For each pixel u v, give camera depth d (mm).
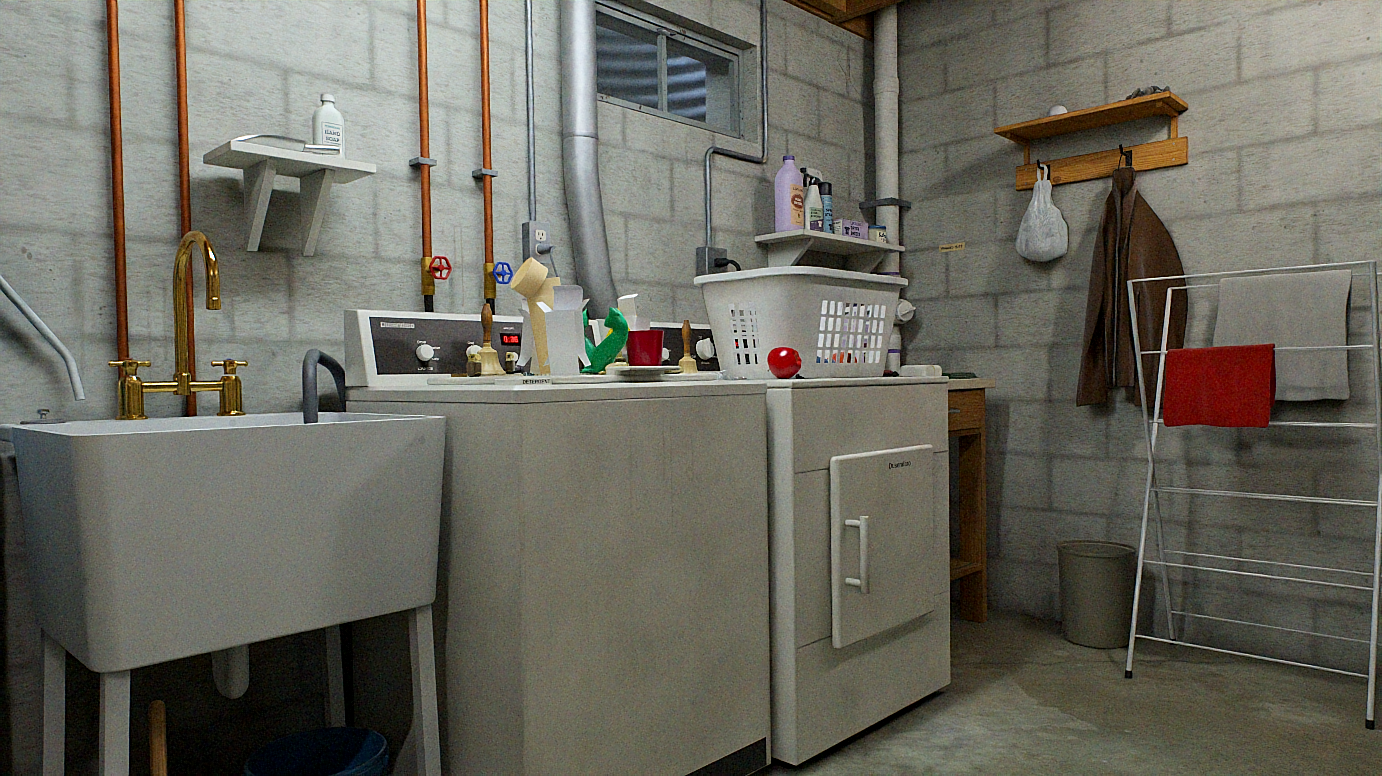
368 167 1939
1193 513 2977
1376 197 2617
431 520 1605
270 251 1981
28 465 1440
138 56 1793
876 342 2425
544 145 2518
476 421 1633
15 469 1654
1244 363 2521
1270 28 2786
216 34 1898
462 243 2330
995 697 2537
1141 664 2799
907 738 2263
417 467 1578
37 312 1676
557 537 1608
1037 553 3347
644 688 1765
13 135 1648
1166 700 2493
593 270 2530
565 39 2496
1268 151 2799
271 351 1983
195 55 1869
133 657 1275
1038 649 2966
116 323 1769
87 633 1259
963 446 3312
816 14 3426
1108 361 3068
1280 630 2815
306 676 2044
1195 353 2610
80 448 1223
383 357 1961
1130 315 2983
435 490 1608
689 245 2944
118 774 1277
